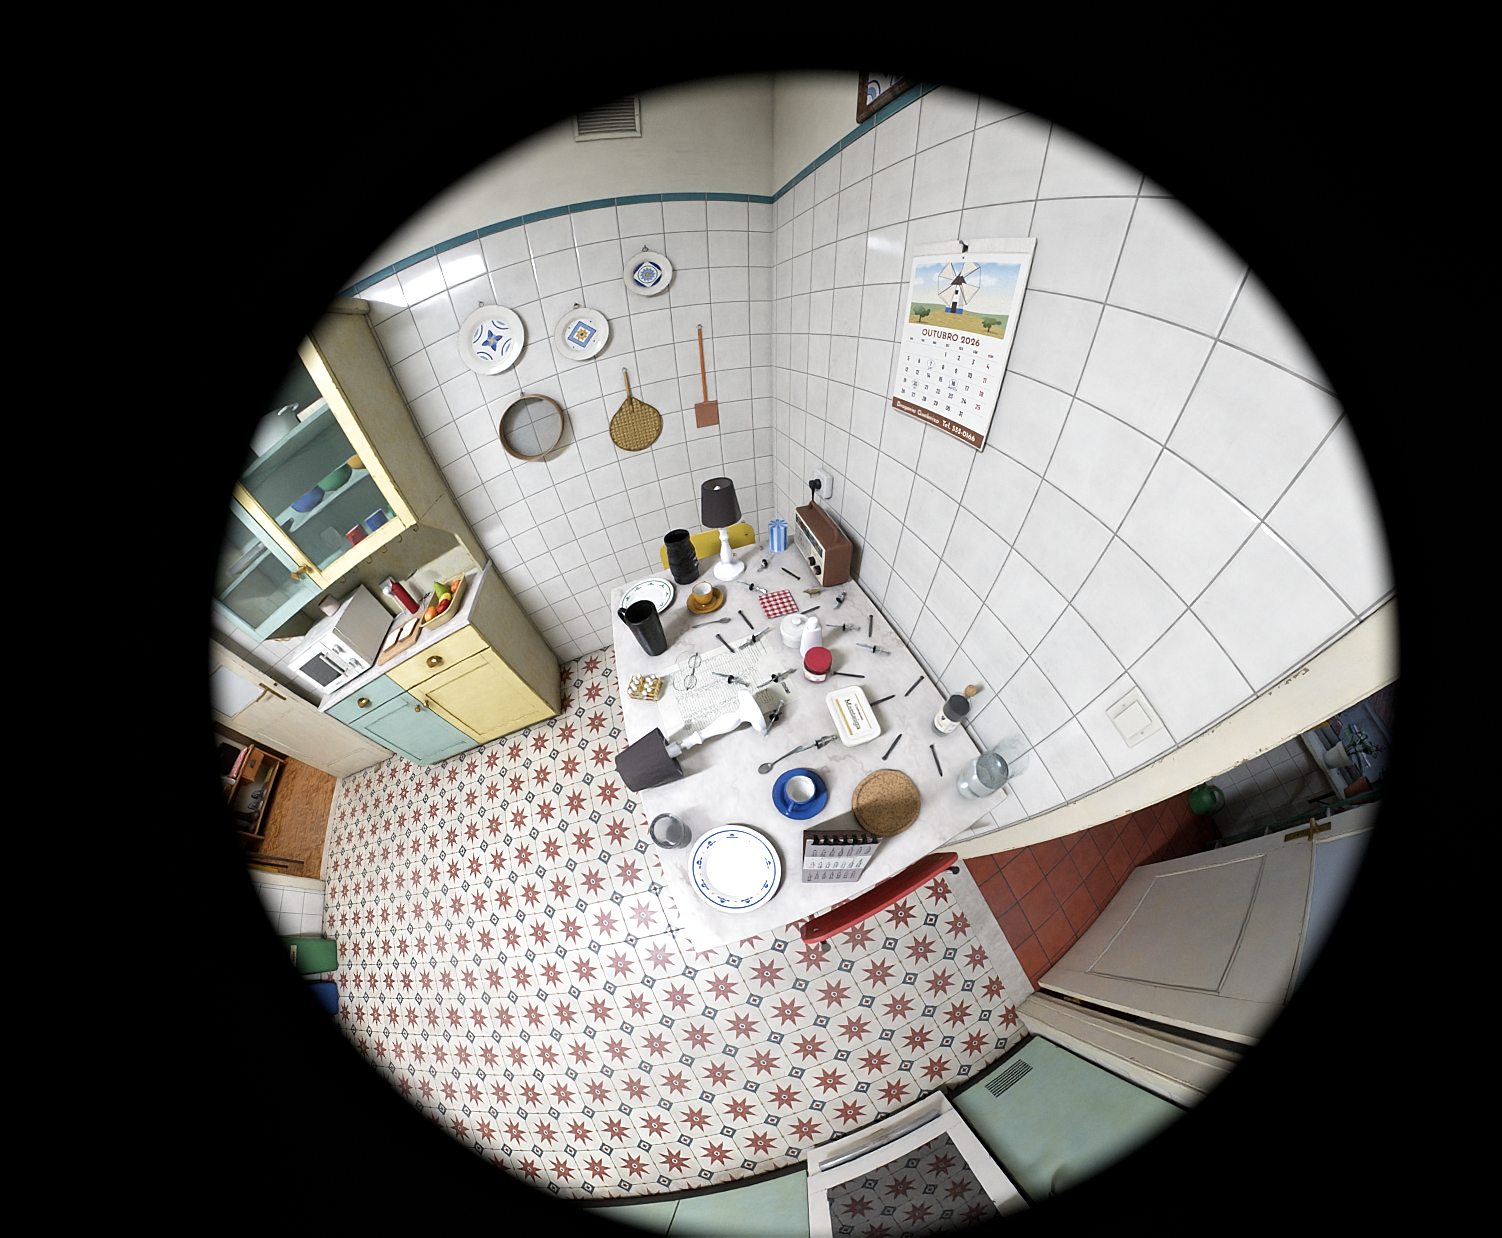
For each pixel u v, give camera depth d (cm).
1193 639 25.2
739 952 99.8
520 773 134.5
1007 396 38.1
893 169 19.4
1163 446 20.6
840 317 59.8
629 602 101.0
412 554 78.4
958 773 72.8
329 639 48.2
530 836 116.4
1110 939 73.8
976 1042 69.3
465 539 88.4
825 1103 56.6
